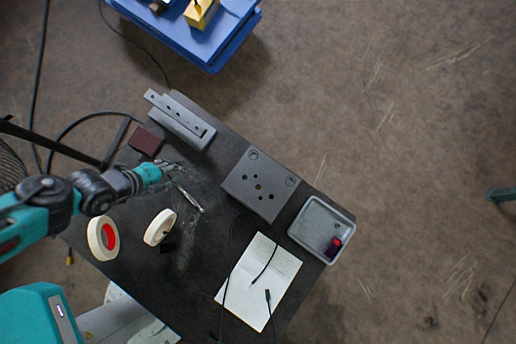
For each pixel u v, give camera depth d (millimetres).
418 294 1620
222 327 897
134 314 1228
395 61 1862
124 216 957
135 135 991
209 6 1500
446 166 1743
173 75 1855
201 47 1556
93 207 561
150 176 678
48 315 762
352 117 1800
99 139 1785
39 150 1776
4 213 456
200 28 1528
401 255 1657
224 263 929
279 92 1831
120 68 1865
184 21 1583
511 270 1641
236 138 1000
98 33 1909
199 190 970
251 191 839
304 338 1586
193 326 898
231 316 902
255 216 954
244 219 952
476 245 1664
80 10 1936
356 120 1796
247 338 891
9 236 447
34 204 477
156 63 1864
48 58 1879
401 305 1611
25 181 496
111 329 1045
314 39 1892
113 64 1870
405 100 1816
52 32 1909
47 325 755
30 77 1856
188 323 899
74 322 821
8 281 1649
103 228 909
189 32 1571
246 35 1719
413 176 1734
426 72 1848
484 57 1862
